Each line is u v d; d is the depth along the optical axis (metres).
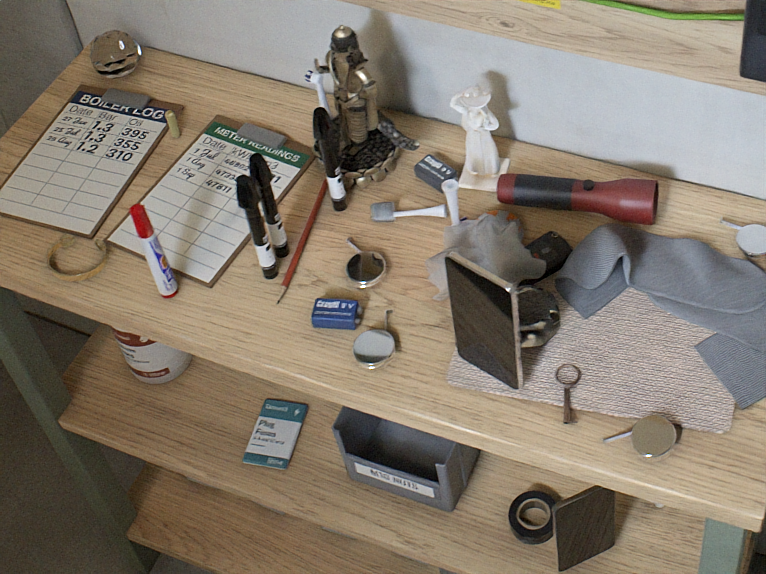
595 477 1.098
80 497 1.932
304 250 1.286
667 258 1.266
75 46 1.577
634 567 1.391
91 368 1.597
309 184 1.358
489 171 1.351
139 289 1.243
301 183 1.359
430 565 1.718
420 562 1.713
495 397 1.148
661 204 1.335
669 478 1.082
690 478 1.082
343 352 1.187
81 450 1.597
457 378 1.159
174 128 1.401
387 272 1.264
